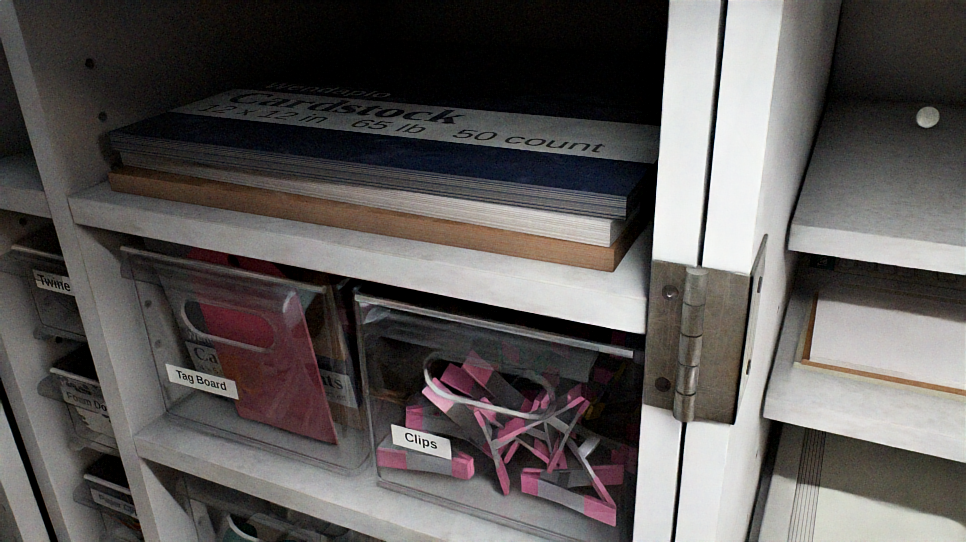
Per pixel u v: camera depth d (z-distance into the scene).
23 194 0.481
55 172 0.459
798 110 0.414
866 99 0.747
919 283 0.682
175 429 0.544
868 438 0.523
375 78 0.561
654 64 0.575
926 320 0.600
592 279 0.346
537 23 0.666
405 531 0.456
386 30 0.730
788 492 0.710
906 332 0.585
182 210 0.436
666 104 0.290
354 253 0.386
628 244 0.370
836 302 0.630
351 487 0.486
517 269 0.357
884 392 0.542
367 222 0.397
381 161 0.391
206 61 0.547
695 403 0.334
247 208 0.428
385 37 0.733
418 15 0.710
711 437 0.340
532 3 0.661
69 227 0.474
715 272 0.306
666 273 0.315
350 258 0.389
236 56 0.572
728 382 0.323
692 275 0.305
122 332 0.518
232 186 0.435
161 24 0.507
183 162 0.450
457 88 0.526
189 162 0.448
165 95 0.519
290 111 0.483
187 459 0.522
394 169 0.382
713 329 0.316
